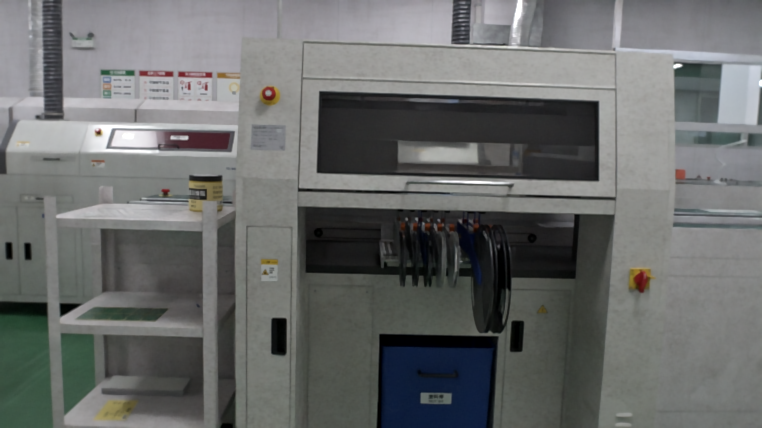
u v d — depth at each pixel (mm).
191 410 2004
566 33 7652
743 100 2804
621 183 1827
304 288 2108
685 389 2368
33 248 3917
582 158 2273
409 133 2224
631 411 1907
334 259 2235
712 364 2360
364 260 2233
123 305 2048
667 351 2348
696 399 2374
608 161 1833
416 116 2218
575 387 2125
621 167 1830
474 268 1968
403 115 2216
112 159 3870
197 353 2302
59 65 4167
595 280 1975
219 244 2257
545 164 2743
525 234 2455
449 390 2209
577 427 2091
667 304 2327
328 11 7550
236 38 7558
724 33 7700
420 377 2199
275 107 1811
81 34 7502
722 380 2368
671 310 2330
